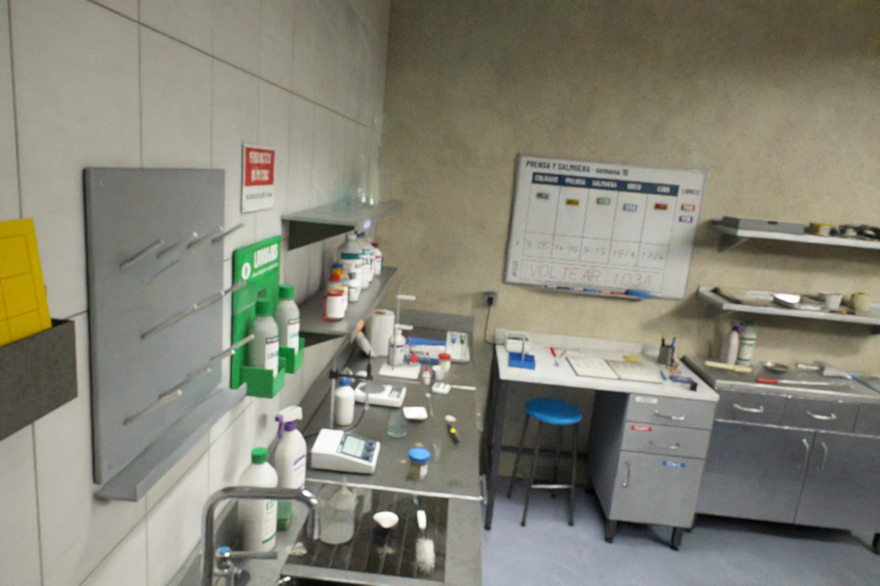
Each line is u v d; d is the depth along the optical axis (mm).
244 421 1441
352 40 2231
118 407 851
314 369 2144
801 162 3099
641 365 3092
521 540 2959
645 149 3133
